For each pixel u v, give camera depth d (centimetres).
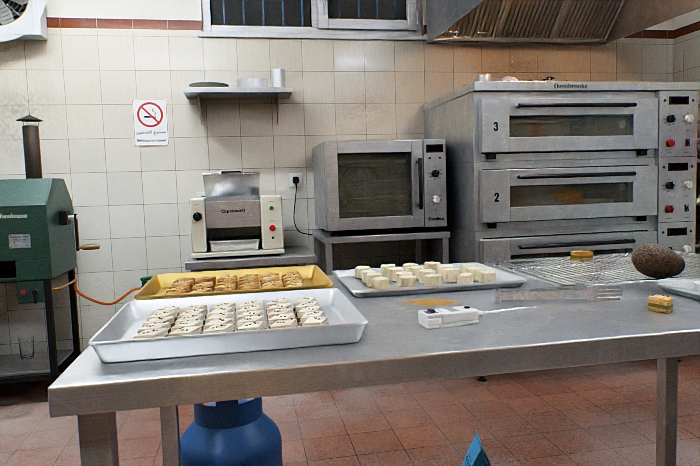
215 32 352.6
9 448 249.7
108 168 348.3
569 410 271.7
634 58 408.3
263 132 363.9
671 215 322.0
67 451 245.1
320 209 341.0
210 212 319.9
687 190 322.7
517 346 84.4
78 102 342.4
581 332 90.4
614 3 372.9
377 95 375.7
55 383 74.1
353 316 96.2
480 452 144.5
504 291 114.1
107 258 352.0
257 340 84.8
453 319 96.3
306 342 86.6
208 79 355.2
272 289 118.0
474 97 298.4
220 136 359.1
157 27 347.5
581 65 401.1
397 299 120.0
